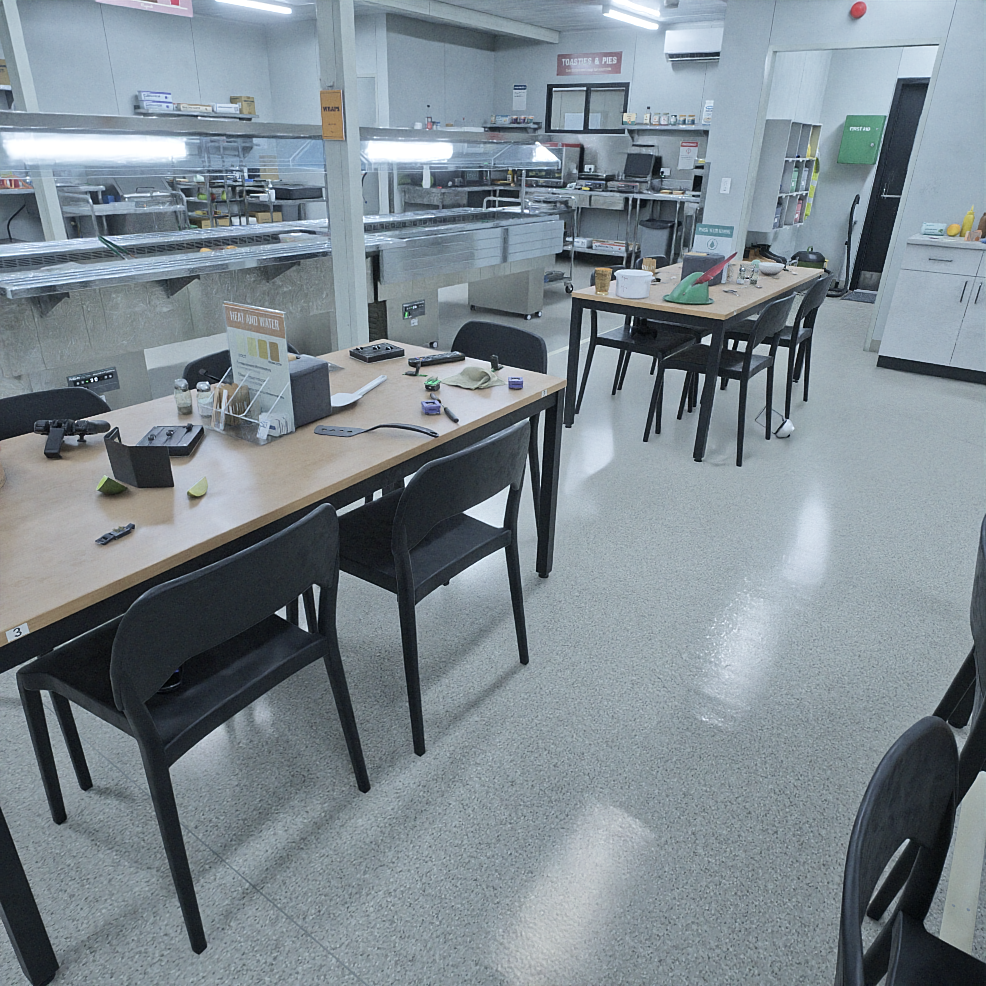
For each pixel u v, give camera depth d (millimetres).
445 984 1352
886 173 7740
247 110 9123
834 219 8105
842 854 1622
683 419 4194
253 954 1393
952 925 1477
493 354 2788
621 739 1921
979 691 1448
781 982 1370
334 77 3221
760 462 3644
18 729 1902
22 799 1703
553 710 2013
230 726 1929
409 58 8646
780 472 3537
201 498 1503
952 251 4779
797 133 6499
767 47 5439
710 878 1561
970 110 4874
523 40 9519
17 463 1639
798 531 2994
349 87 3231
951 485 3447
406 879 1542
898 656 2266
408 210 9313
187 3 5094
